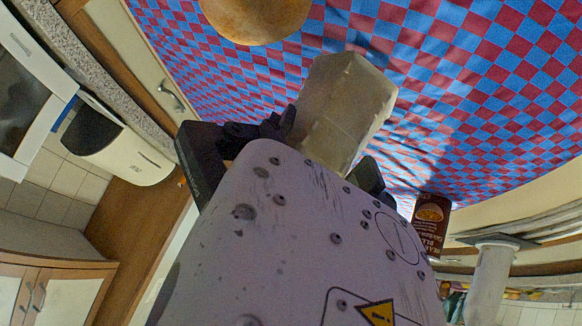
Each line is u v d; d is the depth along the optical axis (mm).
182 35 291
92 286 631
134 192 949
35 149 331
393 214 94
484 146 193
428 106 199
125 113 481
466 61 138
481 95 151
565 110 95
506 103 139
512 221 280
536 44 87
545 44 81
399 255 64
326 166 150
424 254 74
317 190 76
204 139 97
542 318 339
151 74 550
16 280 325
